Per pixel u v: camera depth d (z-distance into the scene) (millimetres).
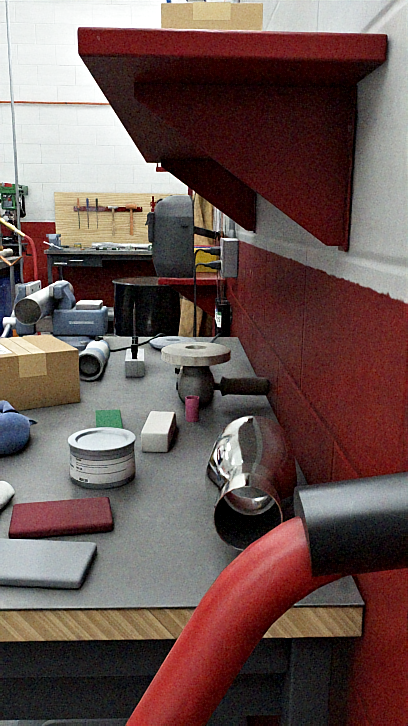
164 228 2281
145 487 801
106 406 1143
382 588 522
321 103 606
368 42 505
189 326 3343
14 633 560
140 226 7082
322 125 611
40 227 7066
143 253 6485
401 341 479
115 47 499
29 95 6752
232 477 631
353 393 612
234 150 613
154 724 224
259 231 1349
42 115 6802
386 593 512
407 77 468
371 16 557
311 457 807
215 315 2232
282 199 625
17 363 1090
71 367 1143
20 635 560
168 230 2278
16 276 4920
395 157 494
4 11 6559
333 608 566
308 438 826
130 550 649
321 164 619
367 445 565
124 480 807
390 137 506
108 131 6863
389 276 507
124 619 561
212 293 2396
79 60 6692
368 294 564
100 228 7071
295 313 923
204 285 2388
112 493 783
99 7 6584
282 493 668
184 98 601
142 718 228
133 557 636
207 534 684
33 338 1240
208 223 3269
